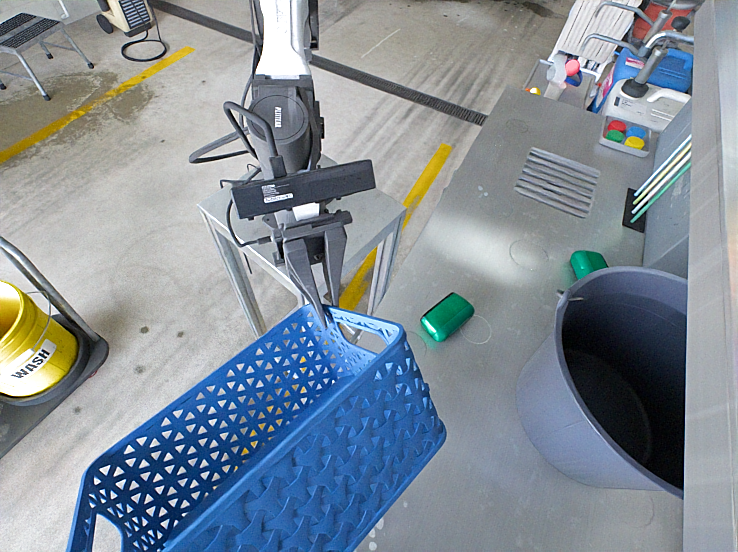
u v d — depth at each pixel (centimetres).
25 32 232.1
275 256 43.5
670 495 59.9
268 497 24.1
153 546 34.6
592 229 91.2
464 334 73.1
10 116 233.4
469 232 87.9
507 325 74.9
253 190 30.8
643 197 98.4
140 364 154.5
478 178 98.5
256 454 42.8
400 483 30.6
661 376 63.4
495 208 92.8
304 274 38.7
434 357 70.0
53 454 134.6
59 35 289.1
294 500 25.3
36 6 277.4
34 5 276.1
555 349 47.9
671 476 54.6
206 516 21.9
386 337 34.2
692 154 31.8
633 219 92.1
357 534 28.4
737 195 25.0
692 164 31.0
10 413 132.2
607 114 127.0
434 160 239.1
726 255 22.0
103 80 261.2
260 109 34.4
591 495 59.1
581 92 164.1
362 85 281.0
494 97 284.6
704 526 15.7
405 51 314.0
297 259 36.9
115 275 176.7
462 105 275.7
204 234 193.6
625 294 58.2
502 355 71.2
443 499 57.4
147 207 200.9
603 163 105.7
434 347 71.1
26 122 231.4
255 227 81.8
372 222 85.0
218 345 161.3
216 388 40.8
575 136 111.9
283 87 35.4
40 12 280.9
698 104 35.2
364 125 254.1
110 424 141.3
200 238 192.0
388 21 342.2
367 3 360.0
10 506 125.5
